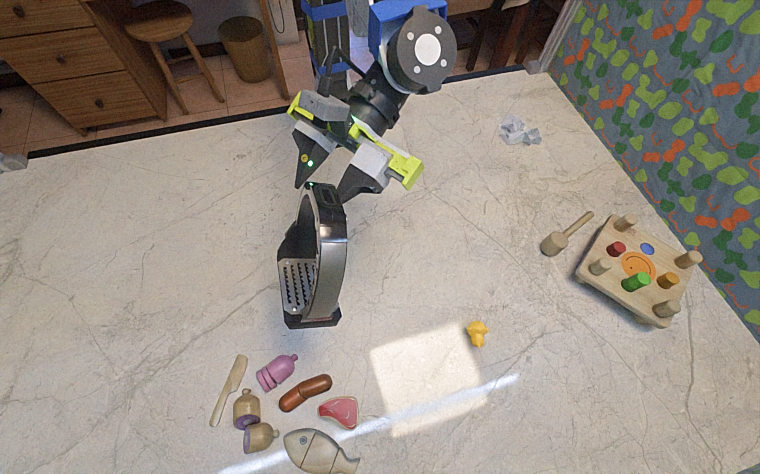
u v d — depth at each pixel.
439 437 0.554
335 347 0.615
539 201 0.775
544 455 0.547
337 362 0.603
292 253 0.466
